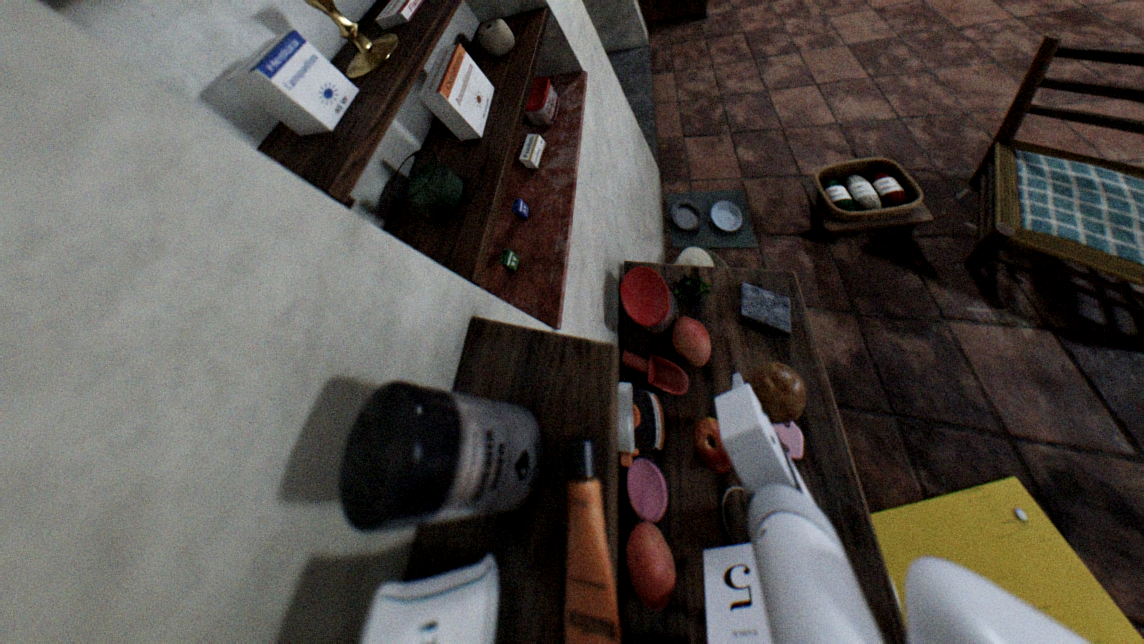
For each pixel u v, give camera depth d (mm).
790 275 729
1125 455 718
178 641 159
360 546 240
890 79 1613
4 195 151
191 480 179
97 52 190
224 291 214
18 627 126
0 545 128
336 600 218
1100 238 800
